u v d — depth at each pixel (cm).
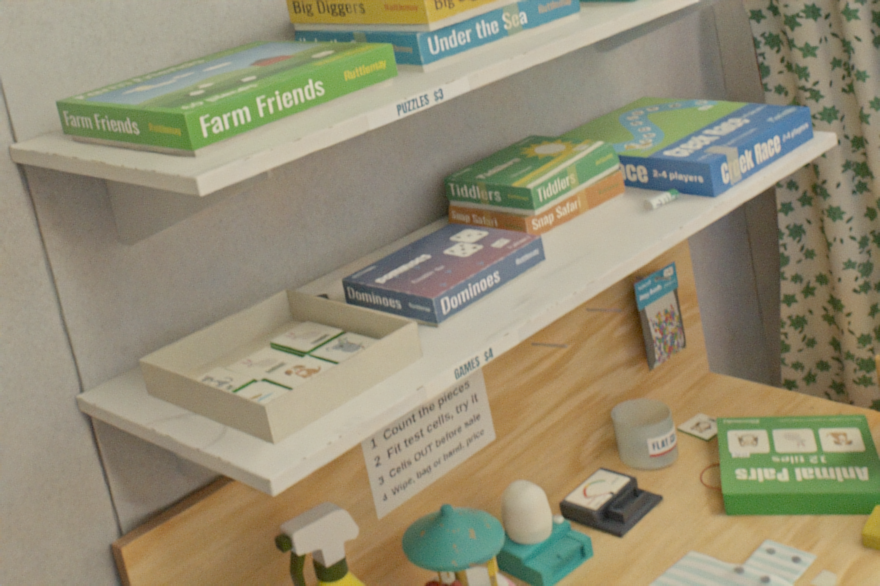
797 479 152.4
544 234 140.4
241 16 132.3
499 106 161.1
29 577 115.1
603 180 147.1
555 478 163.4
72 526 118.2
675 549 147.4
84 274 119.2
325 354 116.1
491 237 133.5
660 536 150.4
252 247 133.2
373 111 105.2
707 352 195.2
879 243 177.9
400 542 143.7
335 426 104.2
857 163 176.6
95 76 120.1
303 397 104.7
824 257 184.9
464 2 119.2
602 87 176.5
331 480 136.4
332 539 126.1
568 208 142.8
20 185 114.6
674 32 189.2
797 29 174.0
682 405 180.6
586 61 174.0
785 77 180.9
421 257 130.8
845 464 154.0
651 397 178.7
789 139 157.1
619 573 144.6
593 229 141.0
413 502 145.2
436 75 115.1
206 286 129.0
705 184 145.4
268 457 100.7
